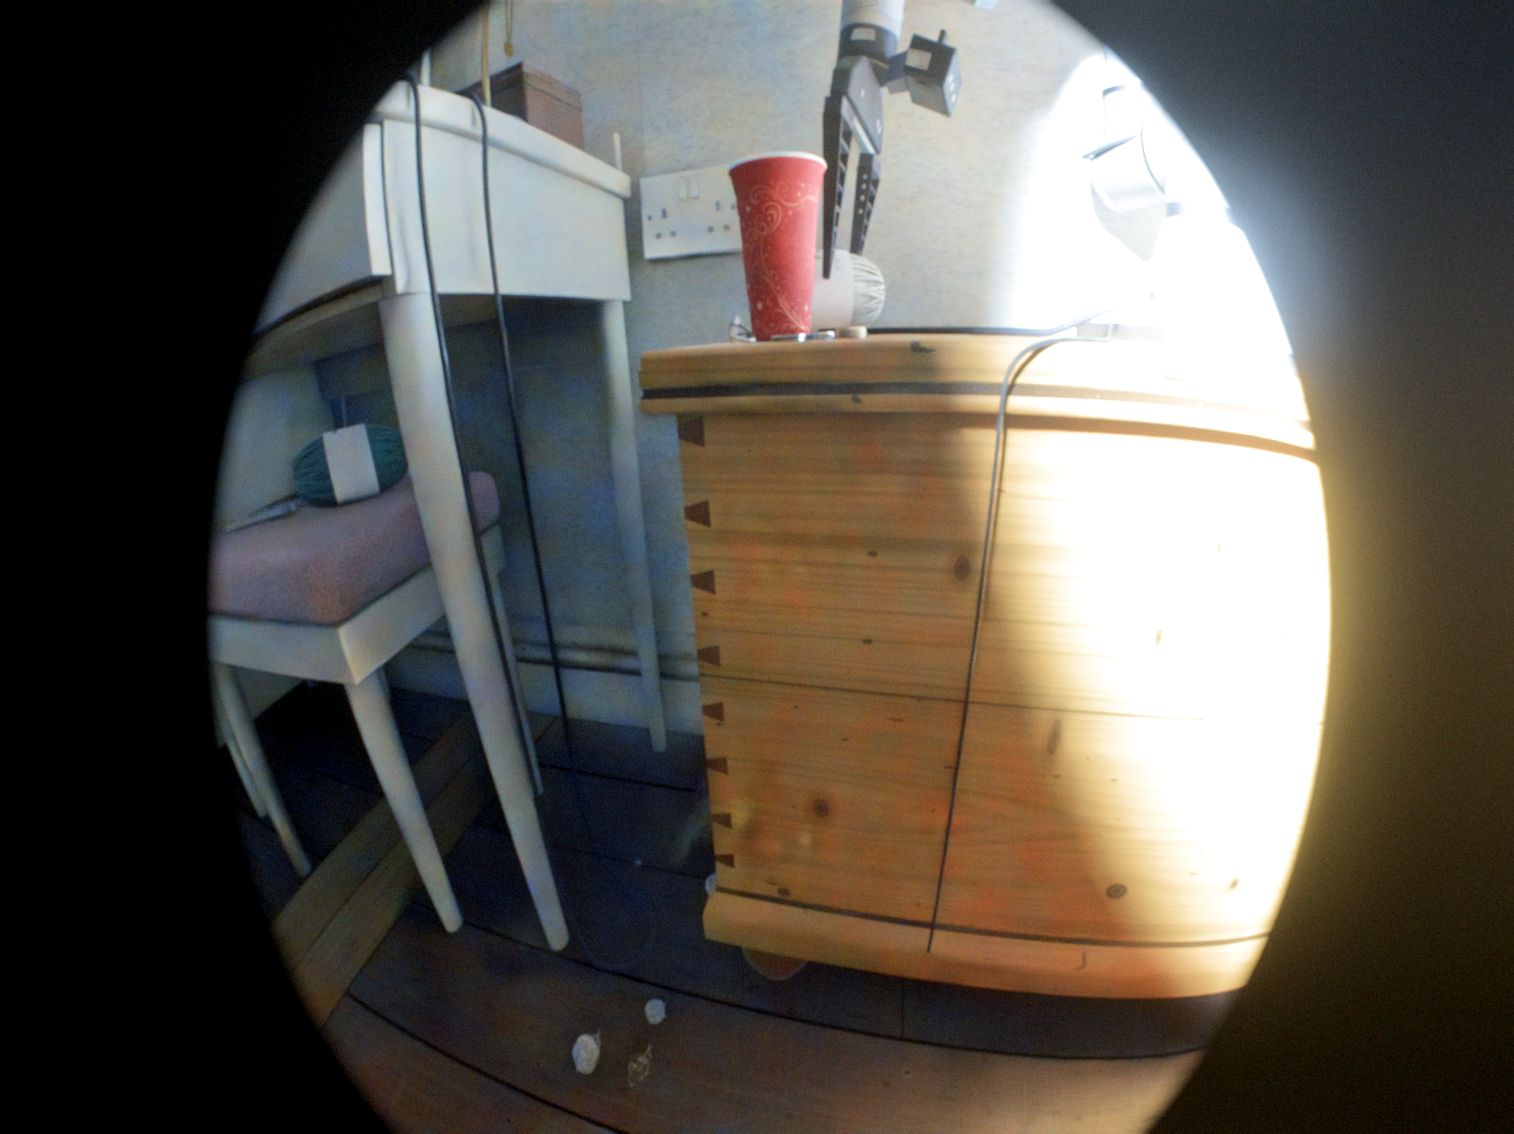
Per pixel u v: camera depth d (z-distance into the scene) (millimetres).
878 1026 526
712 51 581
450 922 615
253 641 479
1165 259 381
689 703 921
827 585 374
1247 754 343
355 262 311
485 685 467
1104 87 427
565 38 602
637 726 969
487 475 663
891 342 295
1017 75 520
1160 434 289
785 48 565
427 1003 541
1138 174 422
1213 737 346
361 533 469
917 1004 543
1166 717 350
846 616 380
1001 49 513
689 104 610
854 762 425
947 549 346
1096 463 304
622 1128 451
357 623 467
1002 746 389
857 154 593
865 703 402
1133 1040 475
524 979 576
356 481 545
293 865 685
